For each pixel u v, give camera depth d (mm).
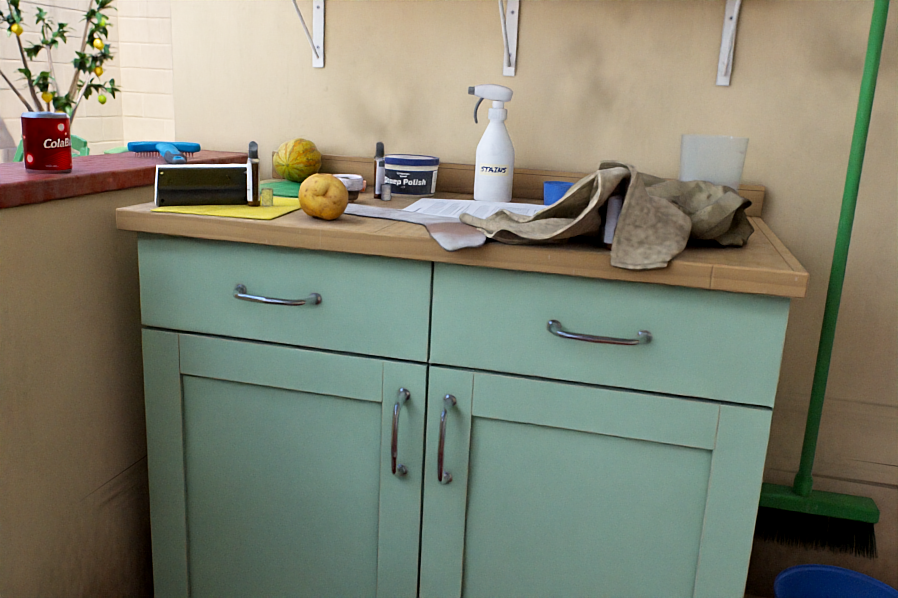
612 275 1087
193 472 1385
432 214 1349
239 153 1754
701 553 1182
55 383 1257
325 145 1735
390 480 1284
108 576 1443
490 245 1120
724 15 1485
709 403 1129
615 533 1217
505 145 1524
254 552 1392
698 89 1525
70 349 1282
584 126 1592
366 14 1649
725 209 1135
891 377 1557
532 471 1228
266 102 1746
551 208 1159
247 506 1373
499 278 1163
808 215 1527
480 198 1550
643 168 1582
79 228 1272
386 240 1156
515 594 1284
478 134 1648
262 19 1706
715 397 1125
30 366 1201
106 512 1417
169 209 1251
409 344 1222
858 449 1603
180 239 1279
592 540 1229
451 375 1216
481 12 1591
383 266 1204
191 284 1292
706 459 1156
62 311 1255
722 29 1491
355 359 1250
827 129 1486
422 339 1215
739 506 1152
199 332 1330
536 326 1166
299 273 1241
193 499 1398
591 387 1167
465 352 1202
